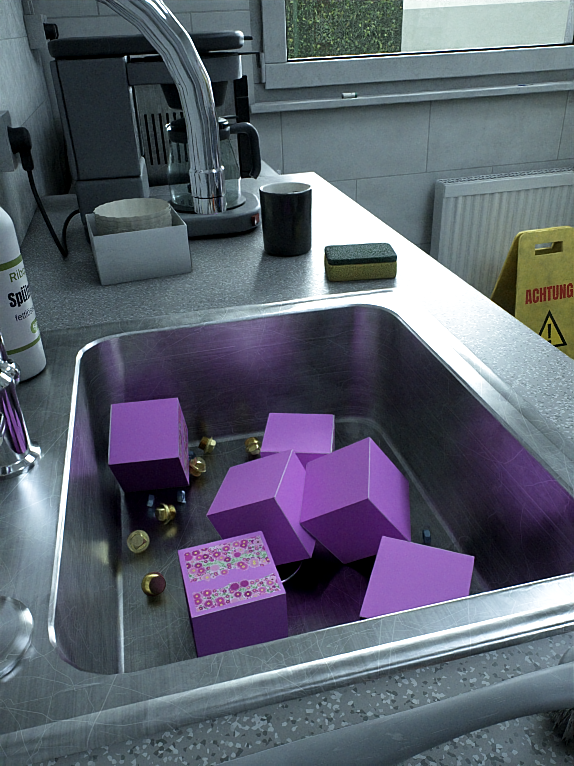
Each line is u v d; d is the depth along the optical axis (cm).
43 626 38.7
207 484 75.8
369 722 30.2
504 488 56.5
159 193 137.5
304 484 63.7
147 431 70.7
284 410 84.3
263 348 79.9
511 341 69.8
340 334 81.5
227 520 60.4
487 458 58.9
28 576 42.3
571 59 212.8
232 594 51.3
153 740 32.5
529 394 60.1
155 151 145.8
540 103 216.2
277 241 96.4
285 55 192.1
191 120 43.6
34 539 45.3
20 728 33.1
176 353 77.5
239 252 100.4
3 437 48.5
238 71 100.5
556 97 216.5
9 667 35.9
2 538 45.5
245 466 65.6
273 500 57.9
